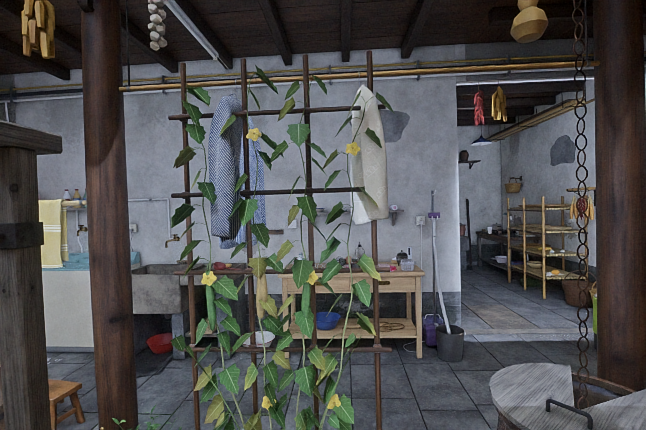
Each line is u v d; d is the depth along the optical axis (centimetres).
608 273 150.8
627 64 143.5
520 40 155.7
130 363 170.3
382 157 136.9
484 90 463.9
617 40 145.0
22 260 103.5
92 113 160.5
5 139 98.2
